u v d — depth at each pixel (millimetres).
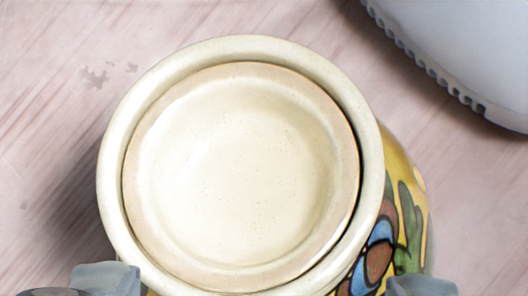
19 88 478
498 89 413
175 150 366
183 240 361
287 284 339
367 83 455
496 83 412
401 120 451
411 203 390
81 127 471
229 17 469
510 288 434
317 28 462
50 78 477
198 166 369
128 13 476
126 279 263
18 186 471
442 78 428
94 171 467
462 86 423
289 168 364
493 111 422
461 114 447
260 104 362
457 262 438
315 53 349
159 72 355
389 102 453
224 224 365
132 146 356
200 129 367
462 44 411
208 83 356
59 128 472
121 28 475
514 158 441
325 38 461
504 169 441
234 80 356
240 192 366
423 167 446
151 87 355
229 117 367
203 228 365
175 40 471
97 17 478
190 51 354
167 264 348
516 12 396
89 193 466
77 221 464
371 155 340
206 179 368
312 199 360
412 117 450
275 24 465
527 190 439
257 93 358
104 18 477
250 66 355
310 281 337
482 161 443
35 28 481
